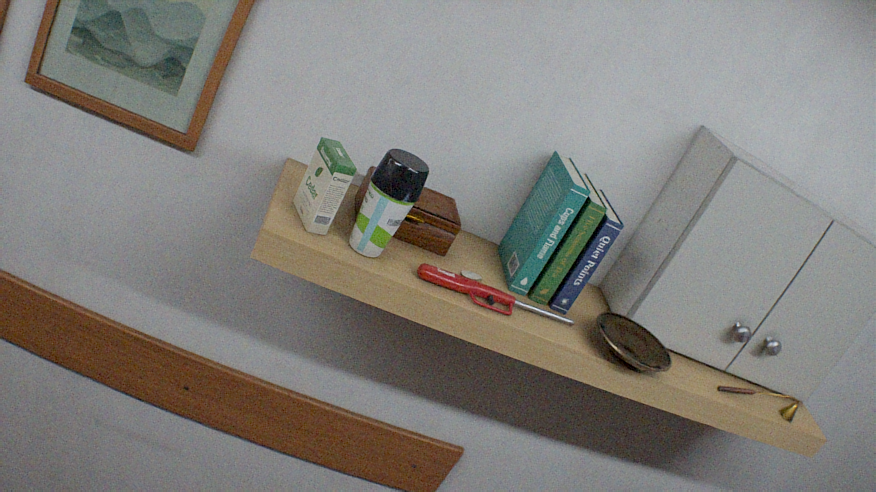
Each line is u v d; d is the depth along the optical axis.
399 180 0.944
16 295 1.229
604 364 1.086
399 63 1.107
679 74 1.143
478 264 1.161
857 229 1.199
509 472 1.543
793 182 1.226
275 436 1.426
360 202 1.096
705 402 1.145
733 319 1.202
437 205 1.125
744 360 1.249
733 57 1.133
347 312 1.315
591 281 1.321
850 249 1.154
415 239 1.103
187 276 1.257
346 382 1.392
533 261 1.112
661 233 1.189
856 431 1.609
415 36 1.089
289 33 1.070
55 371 1.342
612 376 1.098
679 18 1.097
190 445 1.452
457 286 1.036
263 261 0.961
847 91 1.171
